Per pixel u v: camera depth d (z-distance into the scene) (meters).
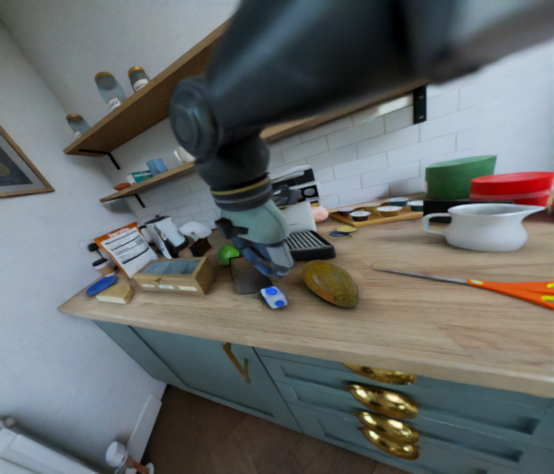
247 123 0.078
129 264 0.593
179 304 0.378
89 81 0.730
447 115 0.449
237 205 0.140
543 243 0.251
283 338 0.236
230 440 0.600
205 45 0.396
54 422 0.475
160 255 0.743
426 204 0.373
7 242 0.512
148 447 0.647
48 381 0.491
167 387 0.829
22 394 0.442
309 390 0.356
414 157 0.509
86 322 0.626
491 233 0.253
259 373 0.393
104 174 0.944
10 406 0.420
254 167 0.117
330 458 0.504
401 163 0.526
